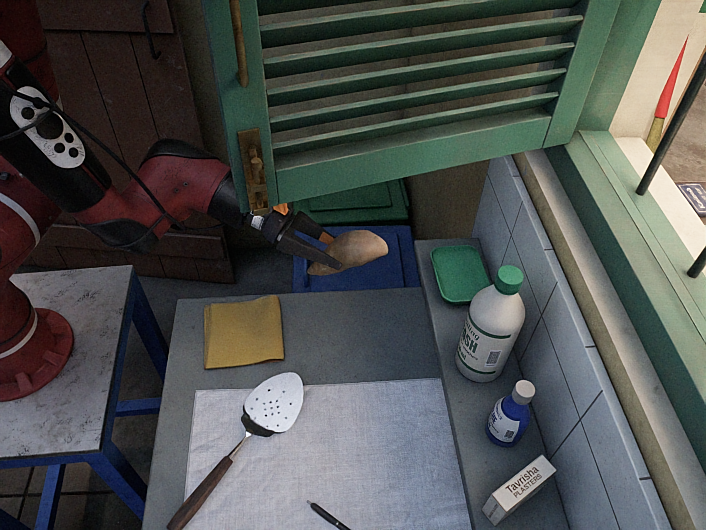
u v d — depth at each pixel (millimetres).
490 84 606
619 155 712
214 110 1734
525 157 783
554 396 683
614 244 610
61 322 1062
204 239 1885
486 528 644
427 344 1036
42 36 732
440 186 1322
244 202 606
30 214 800
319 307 1090
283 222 831
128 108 1522
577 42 602
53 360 995
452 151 661
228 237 2168
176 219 853
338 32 514
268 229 821
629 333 575
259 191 583
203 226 1857
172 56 1388
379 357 1015
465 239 971
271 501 834
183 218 855
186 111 1512
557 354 670
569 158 709
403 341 1040
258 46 482
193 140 1586
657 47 709
